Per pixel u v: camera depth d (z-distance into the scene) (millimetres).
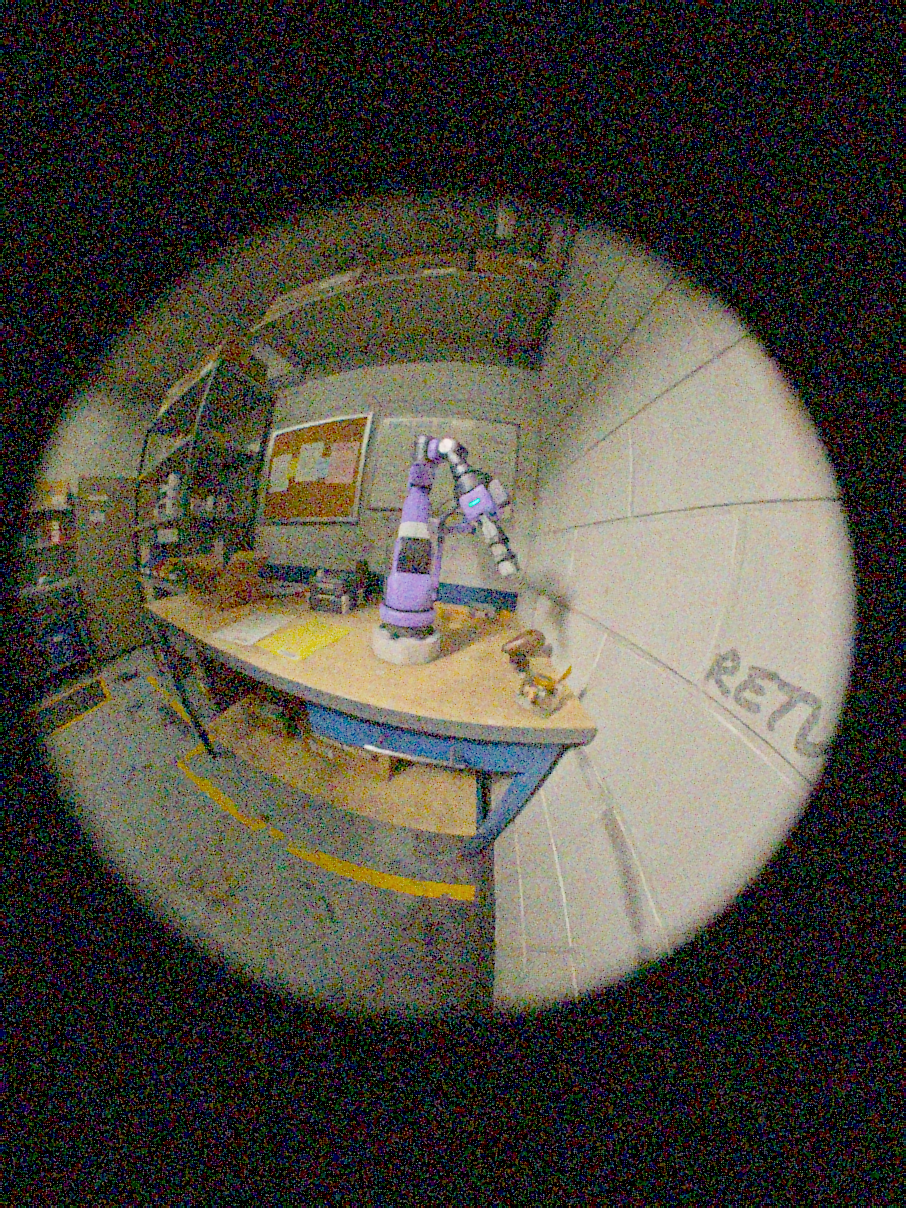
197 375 379
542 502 727
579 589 442
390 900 339
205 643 341
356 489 874
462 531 678
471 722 286
